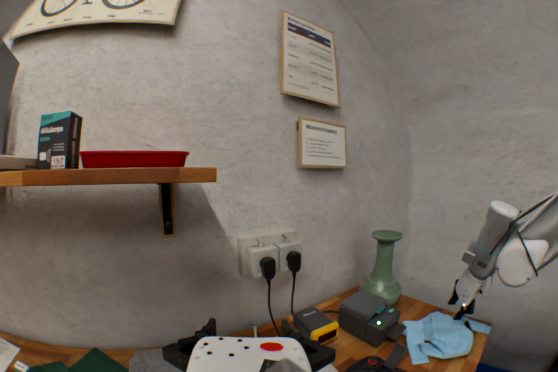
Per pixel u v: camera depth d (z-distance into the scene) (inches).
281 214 27.15
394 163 42.20
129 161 10.95
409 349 16.29
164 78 18.82
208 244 22.29
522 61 15.83
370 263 38.73
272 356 5.04
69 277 12.89
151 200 18.85
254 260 21.56
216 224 22.72
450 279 35.51
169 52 18.70
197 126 21.19
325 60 28.96
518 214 11.44
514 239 9.44
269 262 21.39
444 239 38.23
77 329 12.23
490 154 28.48
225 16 21.72
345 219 33.74
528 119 19.35
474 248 15.93
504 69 19.82
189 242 21.10
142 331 17.13
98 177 8.03
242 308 24.45
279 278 27.35
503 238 12.46
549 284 13.88
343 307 22.65
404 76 38.44
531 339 12.89
